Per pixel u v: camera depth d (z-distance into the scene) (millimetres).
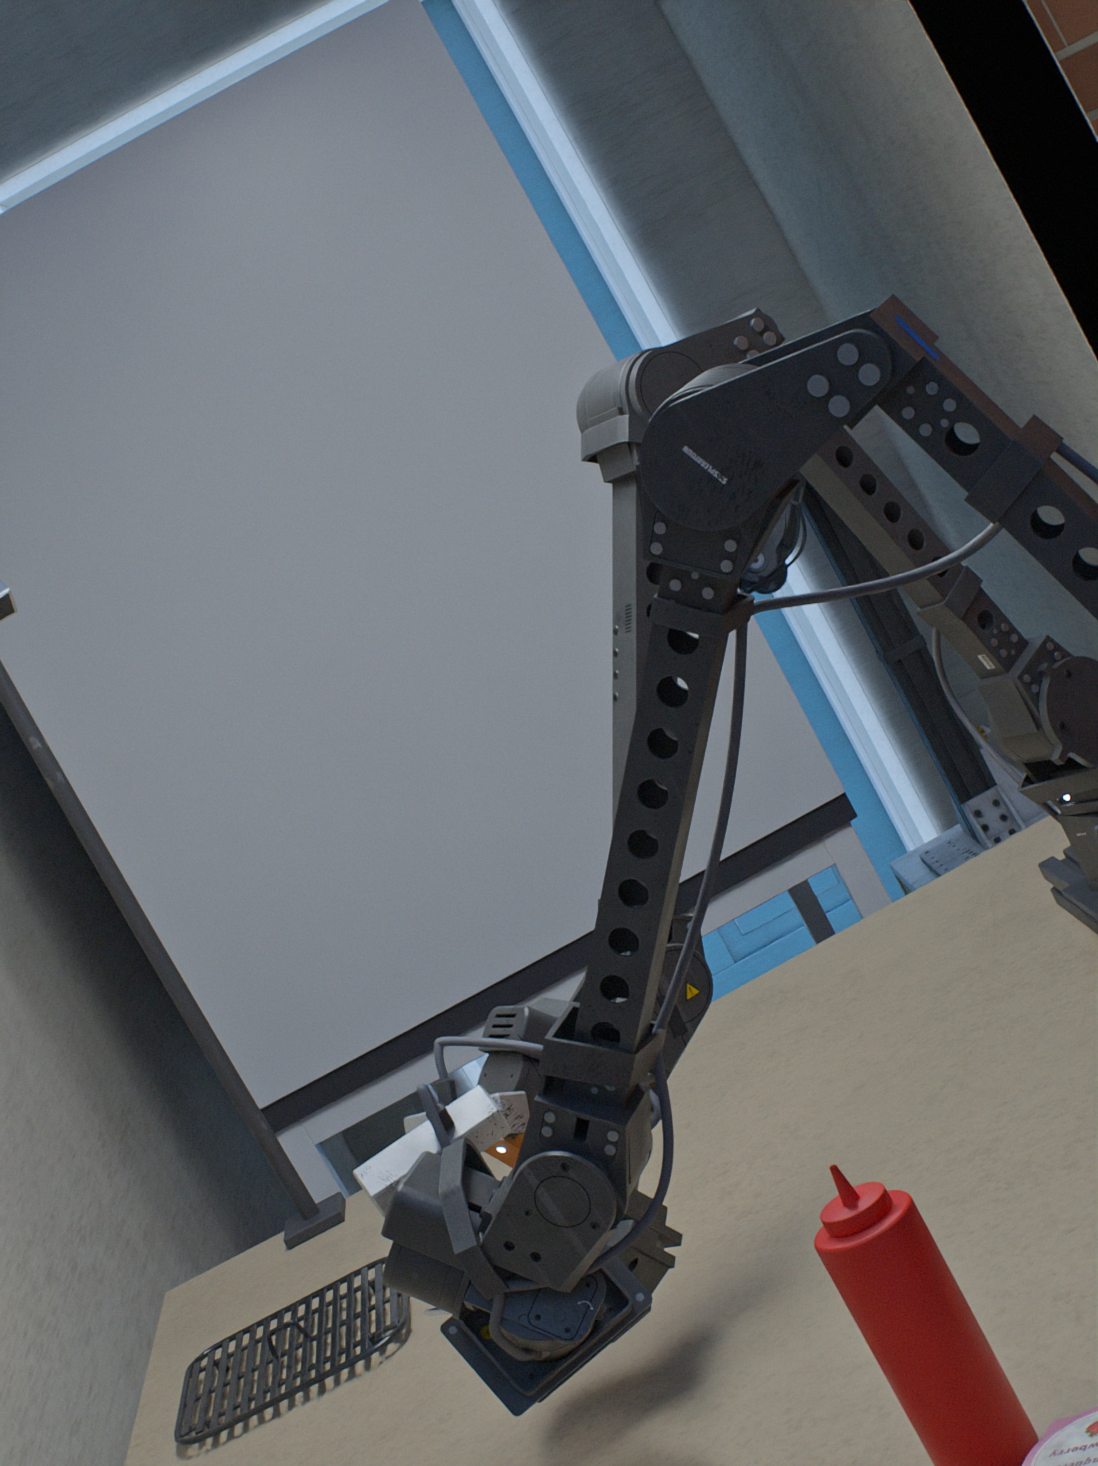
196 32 4057
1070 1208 1499
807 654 4439
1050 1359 1331
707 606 1176
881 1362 1236
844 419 1102
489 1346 1411
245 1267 2270
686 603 1179
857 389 1096
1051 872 2009
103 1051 3031
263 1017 2845
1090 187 2665
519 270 2753
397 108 2721
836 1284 1232
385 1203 1409
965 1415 1225
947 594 1776
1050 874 2010
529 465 2782
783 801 2850
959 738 3524
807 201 3781
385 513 2779
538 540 2794
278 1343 1973
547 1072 1268
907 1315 1216
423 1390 1763
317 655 2795
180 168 2715
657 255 4149
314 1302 2075
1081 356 2738
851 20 2905
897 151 3049
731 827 2850
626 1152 1265
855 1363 1453
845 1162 1768
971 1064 1820
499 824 2833
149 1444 1939
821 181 3597
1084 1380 1288
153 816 2807
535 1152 1280
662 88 4111
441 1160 1347
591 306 4390
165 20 4051
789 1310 1575
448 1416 1694
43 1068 2734
